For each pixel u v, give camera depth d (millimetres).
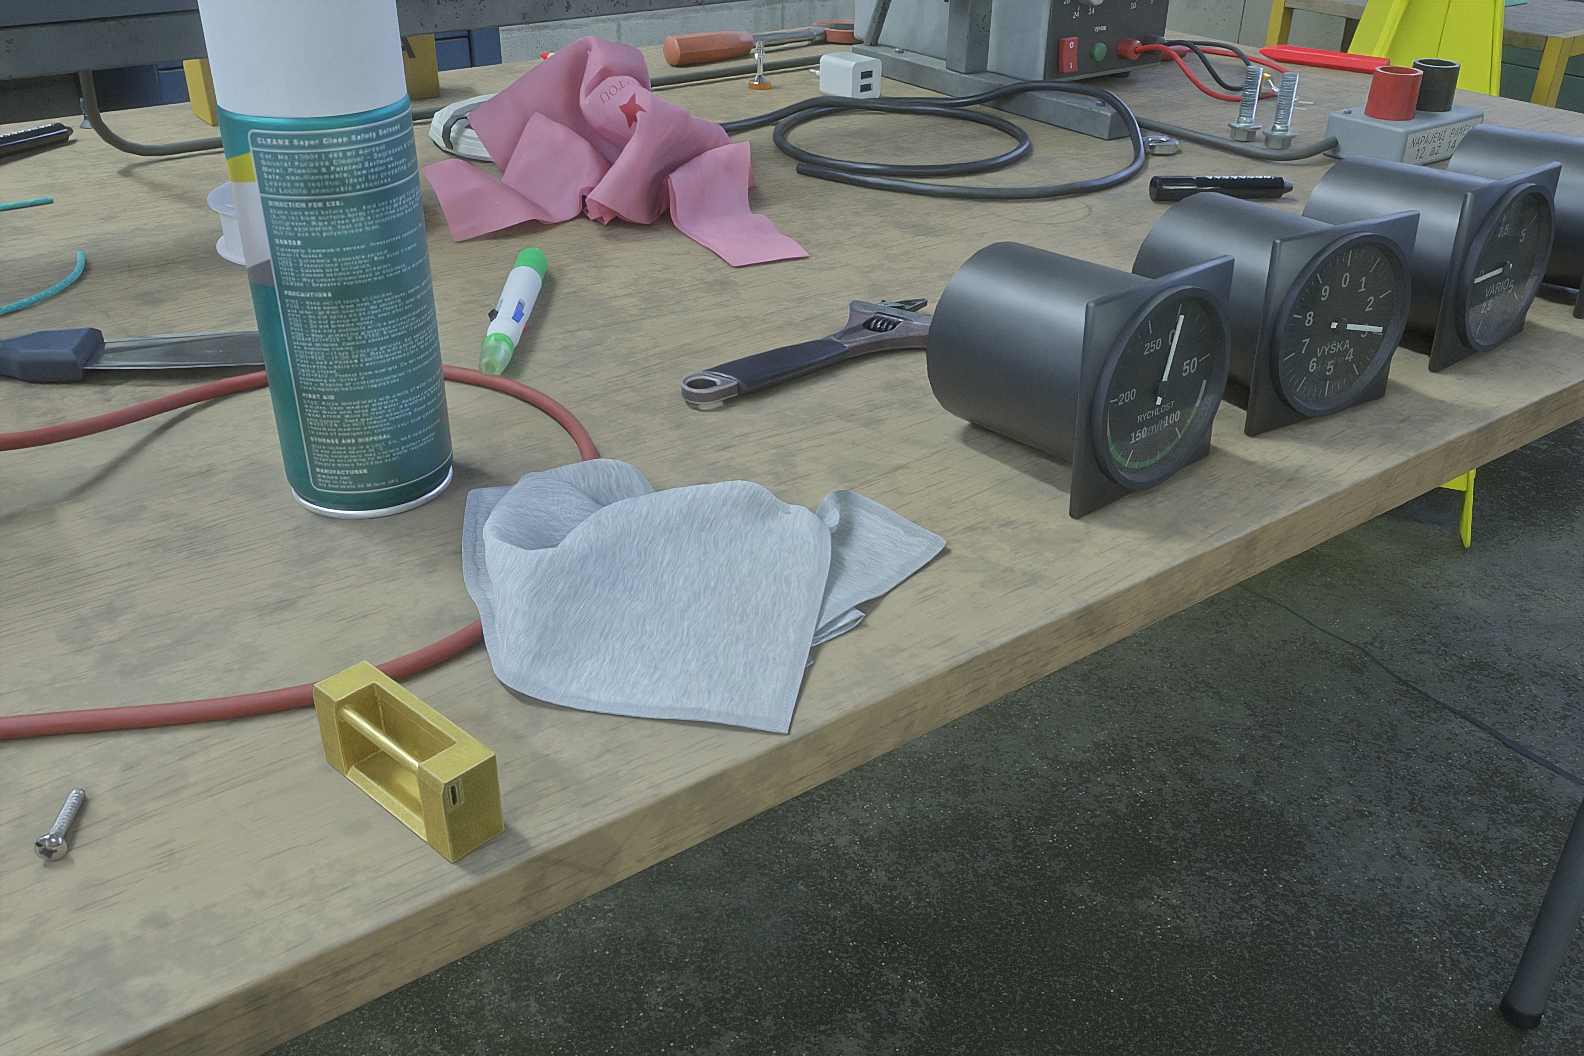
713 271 747
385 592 465
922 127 1029
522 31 2930
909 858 1489
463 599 462
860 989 1333
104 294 704
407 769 381
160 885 346
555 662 418
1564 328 691
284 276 461
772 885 1452
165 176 890
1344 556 2055
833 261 764
